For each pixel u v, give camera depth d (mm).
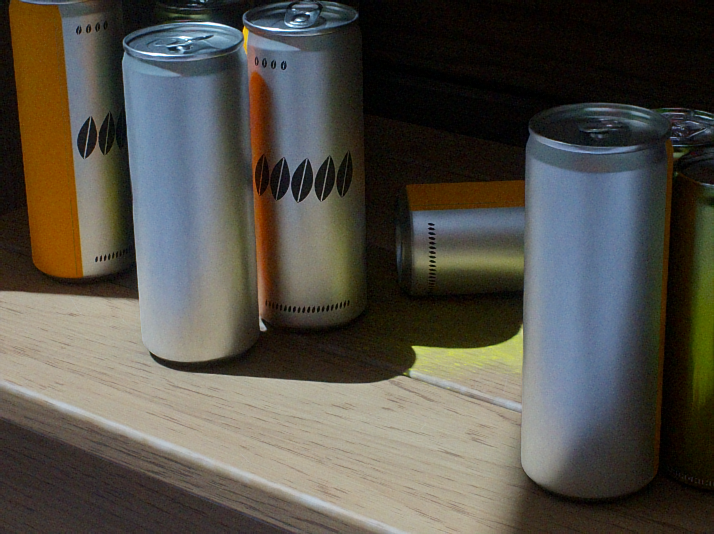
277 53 856
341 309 909
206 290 862
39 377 876
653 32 1109
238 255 865
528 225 728
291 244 892
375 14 1237
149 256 863
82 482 909
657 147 703
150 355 896
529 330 742
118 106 953
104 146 952
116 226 971
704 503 755
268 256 901
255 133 881
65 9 919
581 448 742
